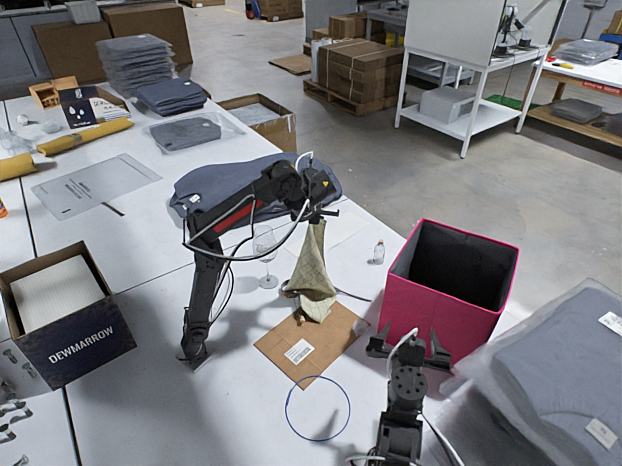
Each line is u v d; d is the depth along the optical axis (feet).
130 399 3.365
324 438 3.090
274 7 30.038
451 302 3.042
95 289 3.500
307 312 3.920
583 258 8.981
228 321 4.007
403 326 3.494
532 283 8.392
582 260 8.930
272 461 2.964
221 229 2.830
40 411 3.293
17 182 6.226
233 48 24.219
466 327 3.109
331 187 2.899
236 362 3.633
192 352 3.504
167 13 19.882
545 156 12.810
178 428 3.167
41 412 3.286
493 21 10.258
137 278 4.509
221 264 2.953
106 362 3.640
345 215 5.411
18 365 3.640
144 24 19.576
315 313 3.974
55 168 6.566
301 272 3.922
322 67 16.528
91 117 7.847
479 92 11.376
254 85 18.726
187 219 2.892
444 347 3.376
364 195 11.151
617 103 16.315
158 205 5.666
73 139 7.052
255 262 4.693
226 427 3.168
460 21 10.983
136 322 4.013
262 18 31.516
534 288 8.279
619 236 9.577
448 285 4.084
